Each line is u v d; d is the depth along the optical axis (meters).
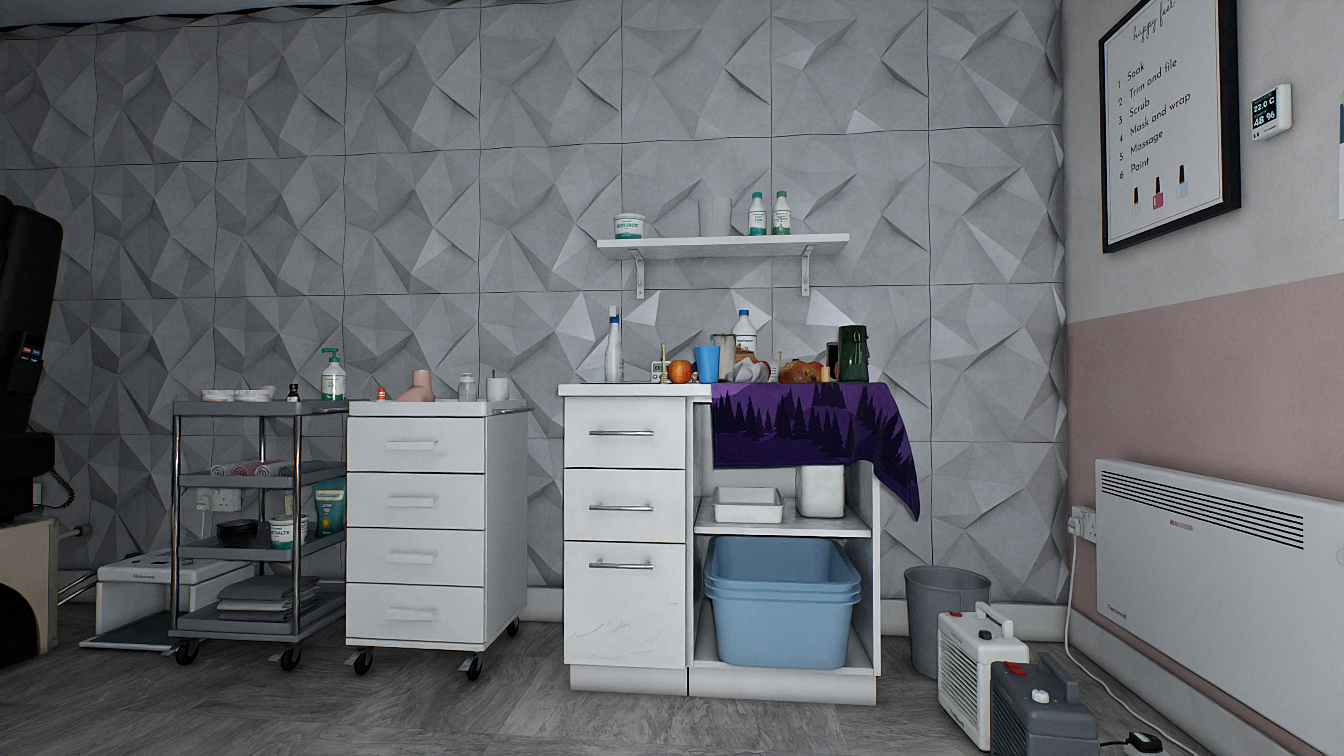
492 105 2.241
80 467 2.391
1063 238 2.020
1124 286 1.712
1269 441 1.247
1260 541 1.172
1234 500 1.233
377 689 1.682
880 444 1.505
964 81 2.071
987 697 1.376
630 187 2.174
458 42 2.260
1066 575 2.001
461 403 1.730
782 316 2.114
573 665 1.679
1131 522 1.554
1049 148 2.031
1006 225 2.037
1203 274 1.423
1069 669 1.796
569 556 1.619
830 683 1.606
